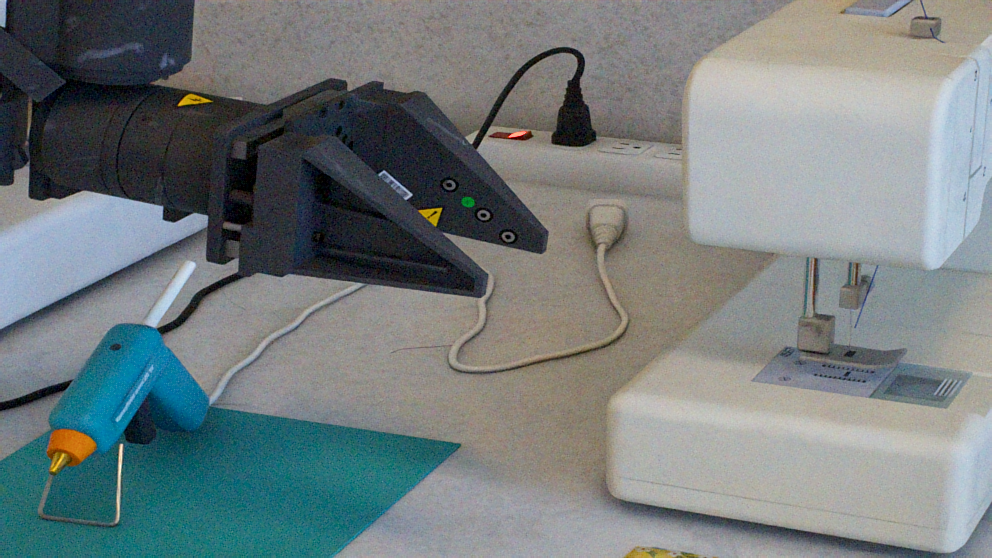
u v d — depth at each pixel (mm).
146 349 982
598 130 1573
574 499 984
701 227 901
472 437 1056
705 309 1232
